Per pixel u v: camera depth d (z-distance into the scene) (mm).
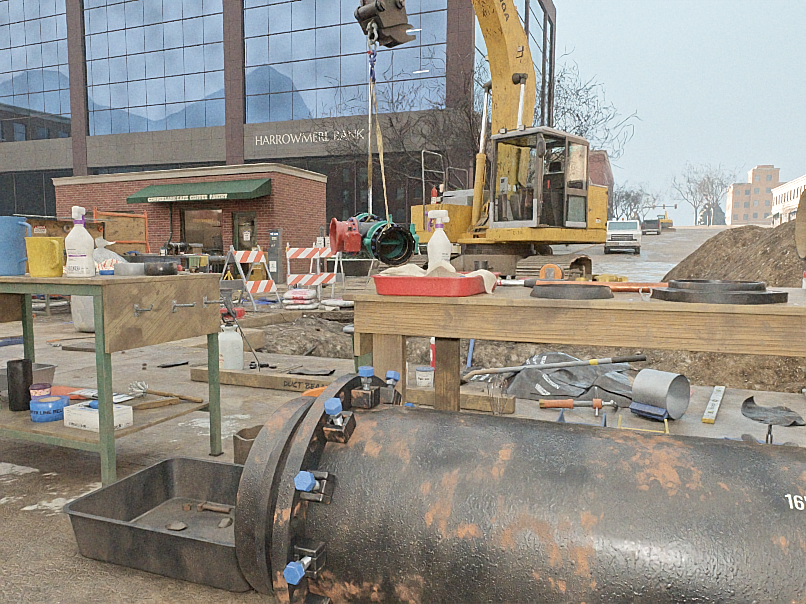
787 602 816
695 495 918
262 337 6910
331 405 1128
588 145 10885
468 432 1123
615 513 932
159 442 2834
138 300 2175
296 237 18423
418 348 7822
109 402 2093
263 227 17456
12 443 2824
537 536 953
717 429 3021
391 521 1044
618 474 974
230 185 17306
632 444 1033
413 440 1126
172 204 18691
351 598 1095
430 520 1021
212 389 2621
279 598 1065
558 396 3584
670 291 1310
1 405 2599
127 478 1997
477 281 1518
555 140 10319
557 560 933
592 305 1336
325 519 1090
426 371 3763
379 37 9249
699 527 886
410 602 1038
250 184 17028
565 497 969
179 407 2559
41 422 2336
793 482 902
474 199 11767
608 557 908
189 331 2428
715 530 878
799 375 6301
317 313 9052
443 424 1159
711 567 858
